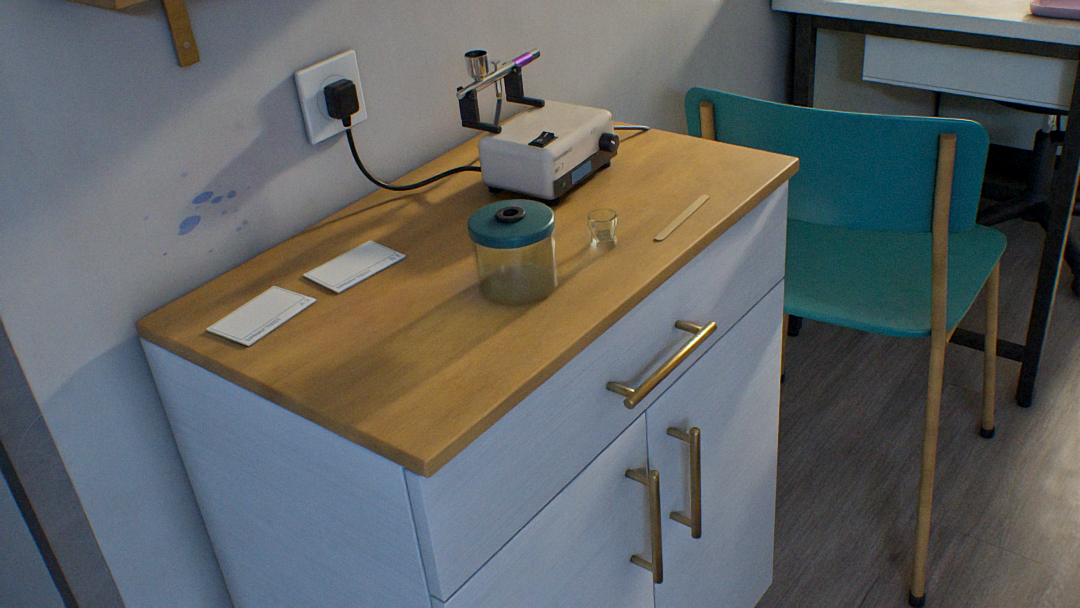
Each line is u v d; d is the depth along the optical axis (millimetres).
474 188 1222
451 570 894
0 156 888
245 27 1047
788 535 1790
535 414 933
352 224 1169
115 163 974
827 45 2067
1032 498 1814
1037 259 2484
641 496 1151
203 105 1033
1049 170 2434
